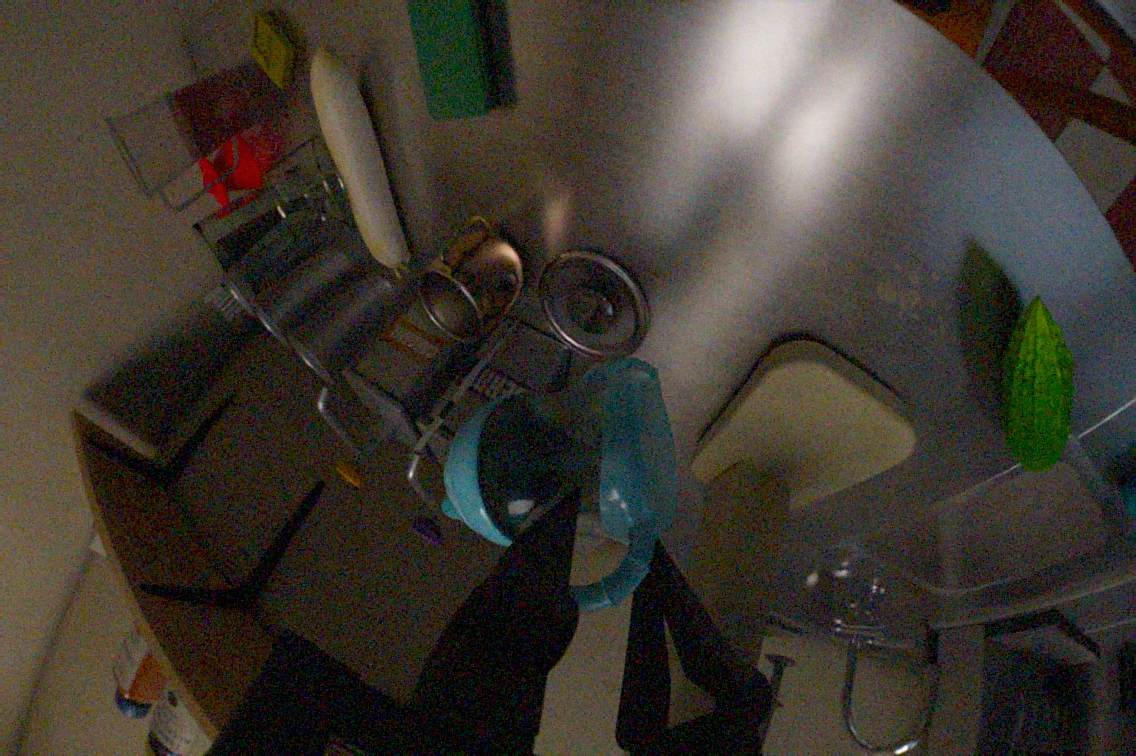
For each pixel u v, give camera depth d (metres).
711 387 0.343
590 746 0.388
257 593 0.397
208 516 0.432
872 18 0.081
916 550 0.416
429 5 0.146
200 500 0.440
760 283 0.235
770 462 0.323
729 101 0.155
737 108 0.156
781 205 0.186
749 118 0.157
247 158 0.370
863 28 0.088
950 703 0.336
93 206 0.191
